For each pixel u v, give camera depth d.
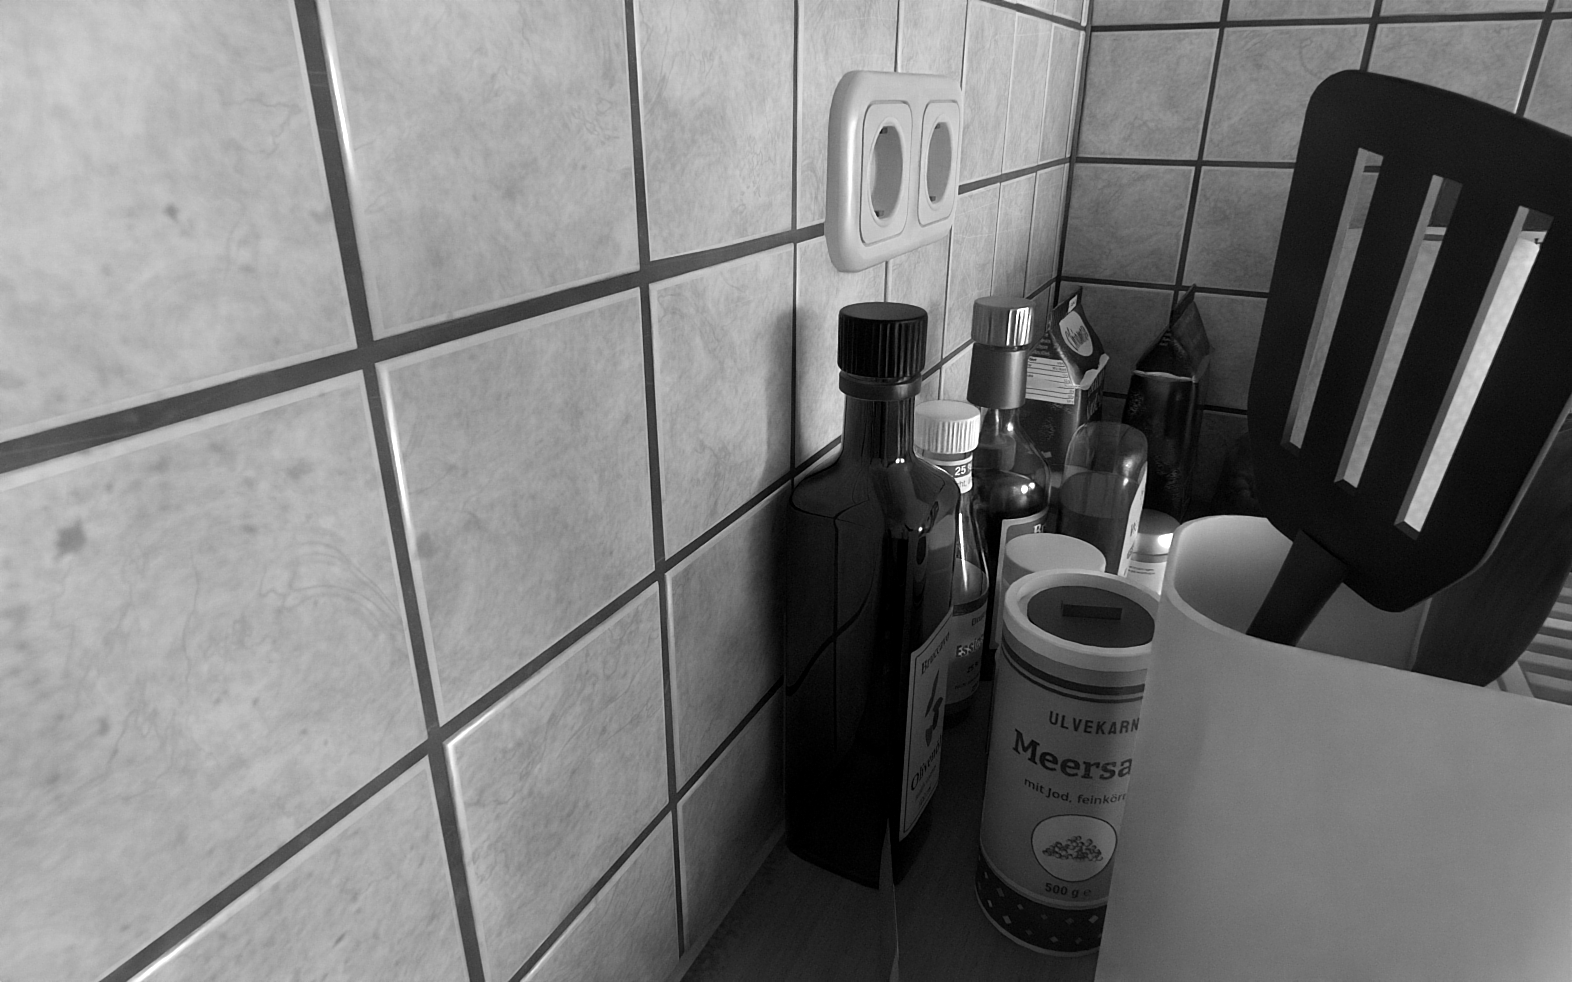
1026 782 0.364
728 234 0.314
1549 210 0.149
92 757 0.158
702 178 0.294
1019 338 0.496
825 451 0.425
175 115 0.152
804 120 0.346
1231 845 0.253
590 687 0.288
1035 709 0.351
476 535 0.232
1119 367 0.825
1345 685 0.224
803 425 0.396
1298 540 0.228
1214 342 0.781
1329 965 0.253
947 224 0.488
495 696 0.251
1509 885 0.224
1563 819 0.214
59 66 0.137
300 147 0.172
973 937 0.396
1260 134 0.715
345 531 0.196
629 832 0.327
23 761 0.149
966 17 0.488
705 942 0.393
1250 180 0.728
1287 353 0.212
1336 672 0.224
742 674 0.386
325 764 0.203
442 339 0.212
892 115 0.395
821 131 0.360
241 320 0.168
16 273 0.136
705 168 0.294
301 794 0.199
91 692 0.156
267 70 0.164
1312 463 0.216
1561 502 0.196
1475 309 0.166
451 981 0.254
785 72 0.327
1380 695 0.222
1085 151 0.777
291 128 0.170
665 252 0.283
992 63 0.539
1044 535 0.434
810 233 0.370
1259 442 0.231
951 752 0.507
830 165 0.370
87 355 0.147
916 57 0.433
